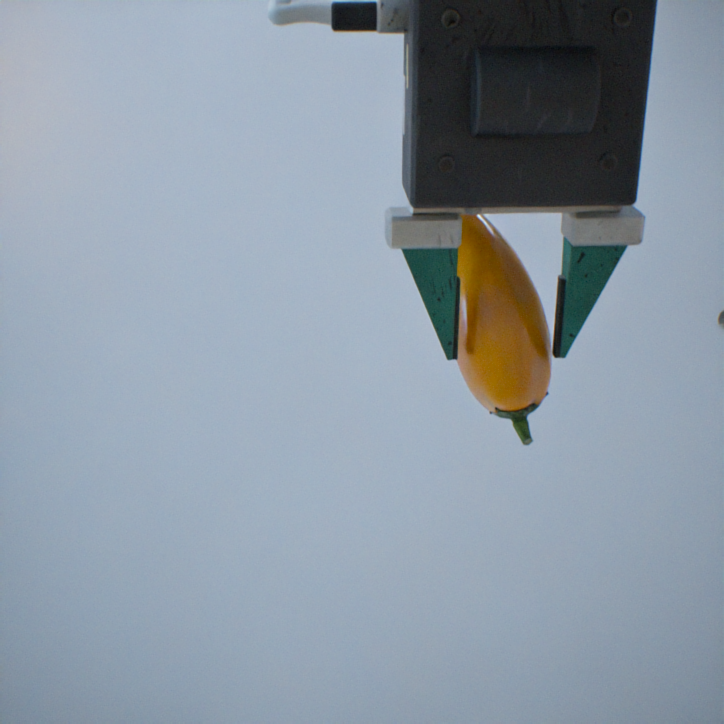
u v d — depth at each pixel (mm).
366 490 537
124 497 544
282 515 532
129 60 747
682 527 515
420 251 359
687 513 519
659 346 577
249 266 629
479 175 337
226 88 723
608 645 483
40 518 540
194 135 698
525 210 354
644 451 540
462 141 333
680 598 494
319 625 497
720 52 713
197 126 703
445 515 526
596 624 489
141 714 478
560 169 337
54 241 651
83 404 579
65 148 698
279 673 485
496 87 314
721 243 616
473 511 527
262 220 650
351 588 507
